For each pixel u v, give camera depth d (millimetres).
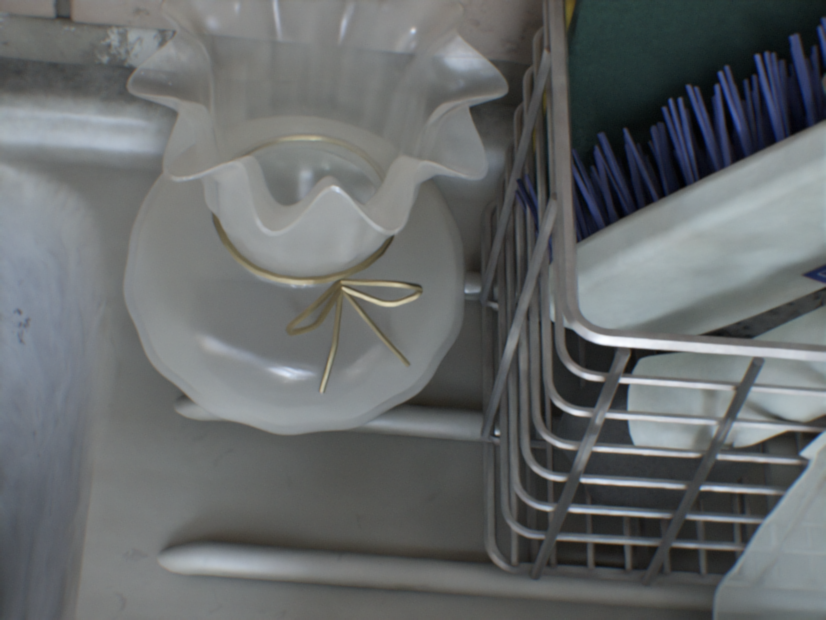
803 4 459
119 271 563
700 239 453
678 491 513
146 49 580
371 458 538
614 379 428
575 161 511
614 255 466
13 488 651
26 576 614
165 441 534
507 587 517
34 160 580
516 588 517
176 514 522
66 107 576
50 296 596
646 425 481
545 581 518
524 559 526
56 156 582
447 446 543
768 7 460
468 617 515
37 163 580
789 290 489
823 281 485
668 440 478
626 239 464
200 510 524
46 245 588
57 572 545
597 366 563
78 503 532
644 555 522
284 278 489
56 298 594
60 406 597
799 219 448
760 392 456
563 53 460
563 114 450
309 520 526
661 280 475
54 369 603
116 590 508
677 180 474
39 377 616
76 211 573
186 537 519
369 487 533
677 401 474
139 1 567
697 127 499
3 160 580
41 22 575
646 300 487
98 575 510
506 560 513
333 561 513
